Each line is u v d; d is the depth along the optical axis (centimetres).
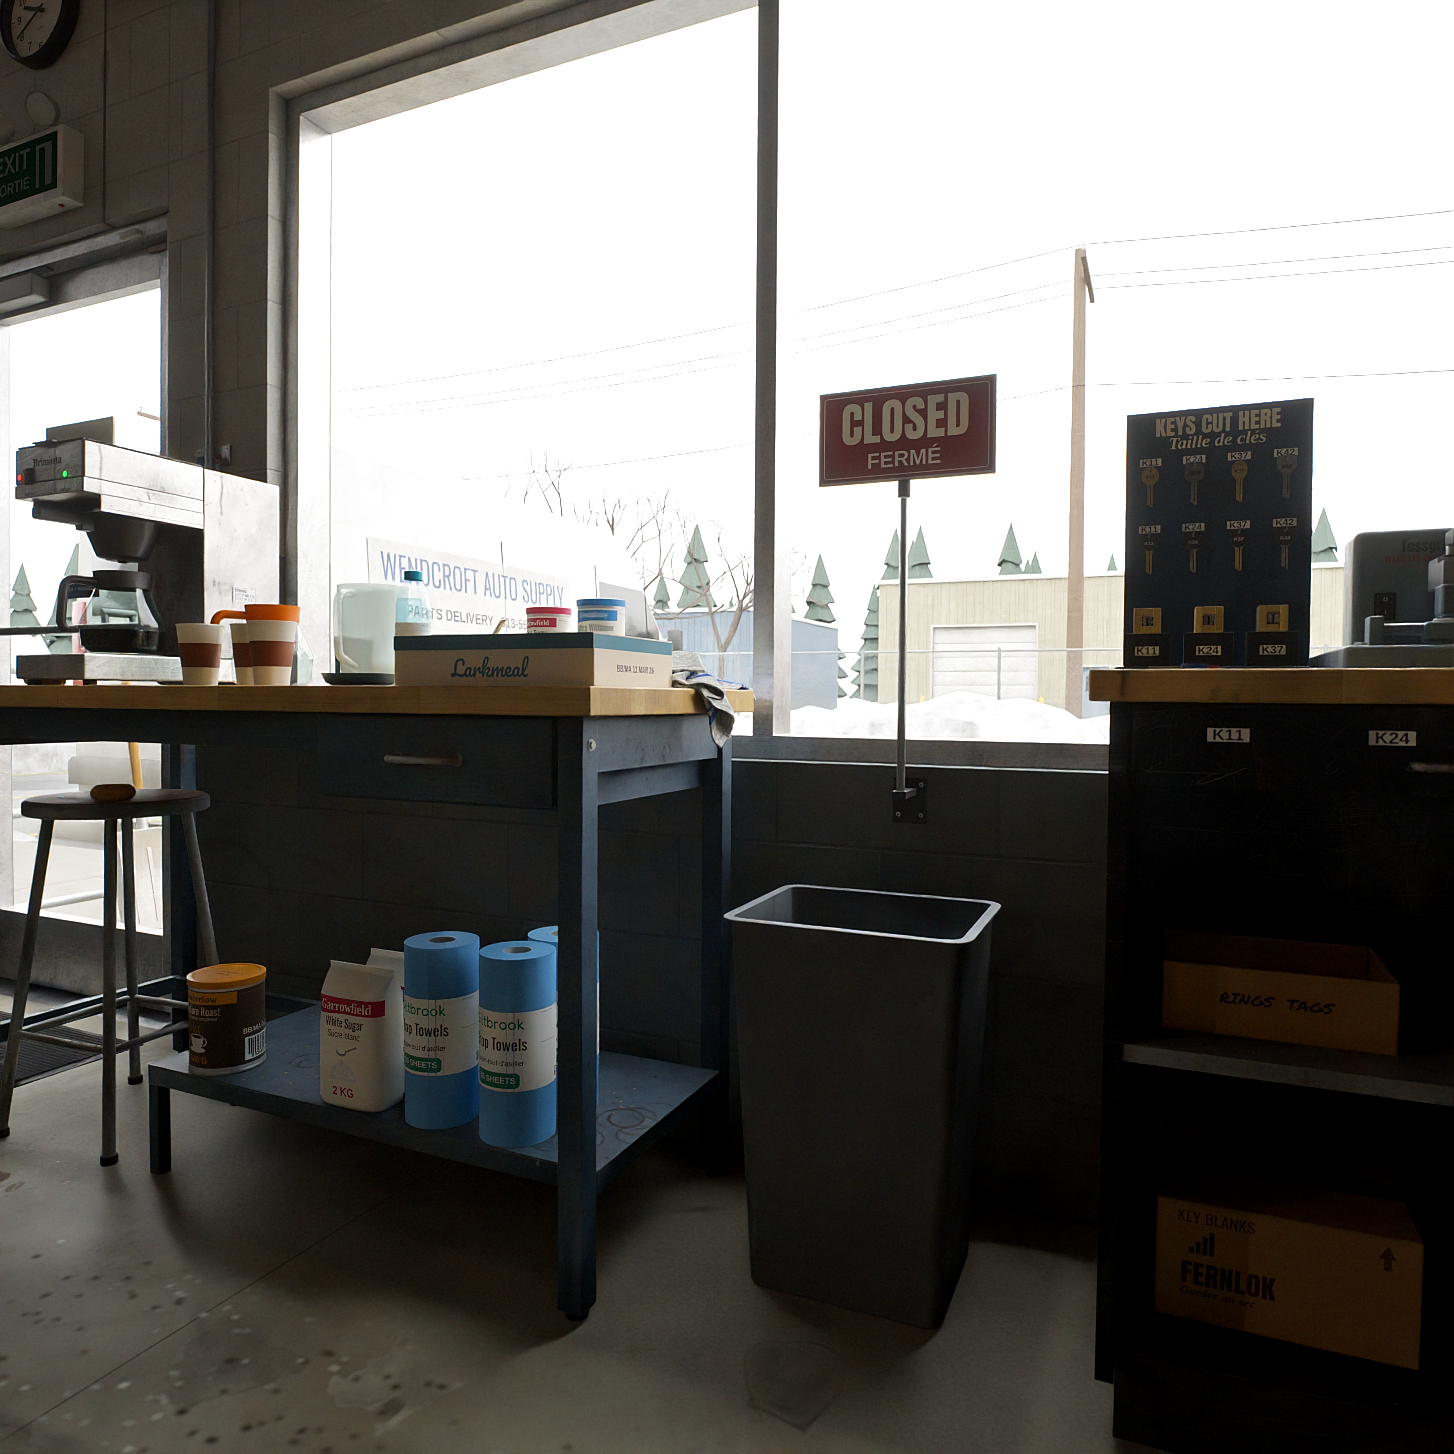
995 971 168.3
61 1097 210.8
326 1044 160.3
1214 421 145.4
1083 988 162.6
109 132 256.4
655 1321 137.3
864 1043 136.3
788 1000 140.5
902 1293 136.4
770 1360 129.3
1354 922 142.4
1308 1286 115.0
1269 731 102.6
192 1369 125.9
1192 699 103.6
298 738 156.6
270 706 153.5
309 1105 161.5
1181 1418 112.5
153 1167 177.6
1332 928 143.6
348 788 150.4
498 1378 125.3
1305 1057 107.3
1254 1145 135.0
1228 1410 110.5
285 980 236.0
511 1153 145.2
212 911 245.7
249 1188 173.1
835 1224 139.9
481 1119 149.0
